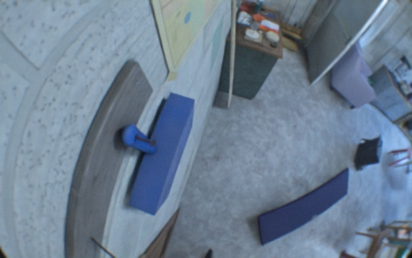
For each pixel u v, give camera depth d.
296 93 1.887
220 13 0.574
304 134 1.688
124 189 0.240
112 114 0.140
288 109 1.797
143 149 0.204
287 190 1.462
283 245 1.223
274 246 1.227
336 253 1.053
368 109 1.877
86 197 0.113
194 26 0.327
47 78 0.066
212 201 1.429
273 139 1.661
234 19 0.730
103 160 0.139
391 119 1.804
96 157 0.126
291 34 2.043
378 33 0.992
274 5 1.748
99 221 0.135
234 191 1.467
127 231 0.273
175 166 0.365
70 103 0.098
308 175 1.514
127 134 0.146
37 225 0.051
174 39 0.259
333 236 1.182
